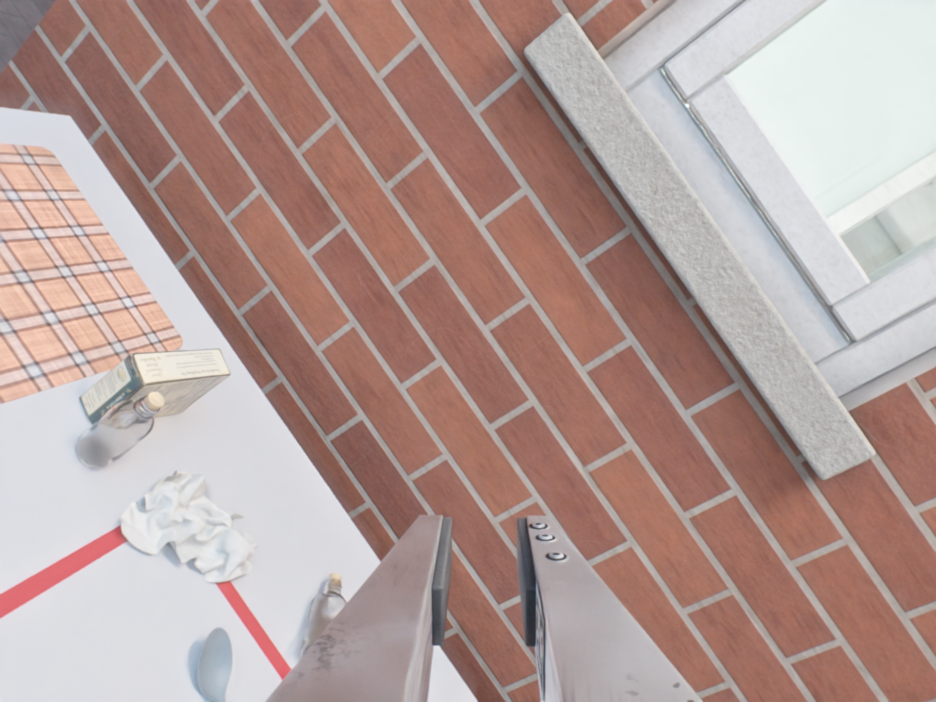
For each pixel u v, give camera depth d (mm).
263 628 675
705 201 798
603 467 859
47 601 530
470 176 830
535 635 116
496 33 785
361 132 860
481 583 949
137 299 785
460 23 795
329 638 92
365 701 77
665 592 870
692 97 775
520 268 836
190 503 686
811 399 742
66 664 516
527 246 828
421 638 97
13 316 644
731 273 738
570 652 88
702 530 838
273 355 971
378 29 825
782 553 815
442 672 850
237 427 802
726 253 736
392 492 960
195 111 924
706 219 734
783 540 811
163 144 951
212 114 918
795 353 736
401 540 131
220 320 985
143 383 614
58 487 588
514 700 974
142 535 622
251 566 694
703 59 760
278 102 885
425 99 826
